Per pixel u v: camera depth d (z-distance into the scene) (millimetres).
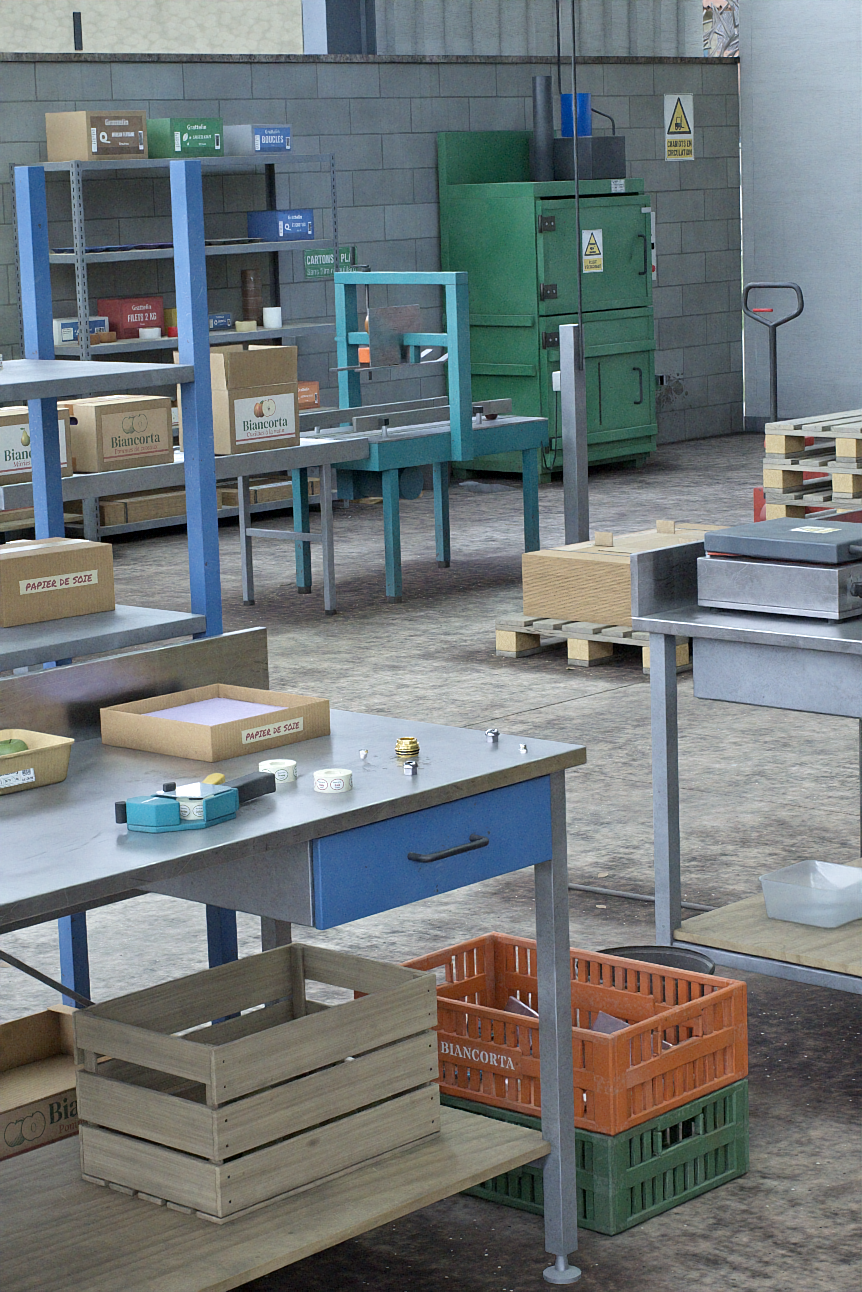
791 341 18514
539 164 16421
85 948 5417
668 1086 4956
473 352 16387
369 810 4196
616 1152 4859
